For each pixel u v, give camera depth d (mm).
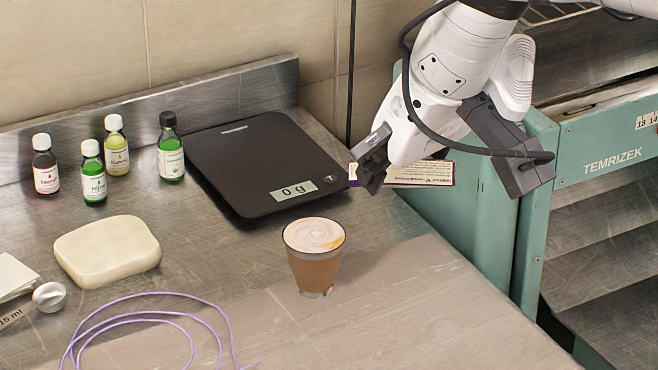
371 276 1587
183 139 1819
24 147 1739
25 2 1672
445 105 1180
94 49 1757
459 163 1657
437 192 1728
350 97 1956
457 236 1713
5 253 1604
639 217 1868
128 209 1708
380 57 2016
